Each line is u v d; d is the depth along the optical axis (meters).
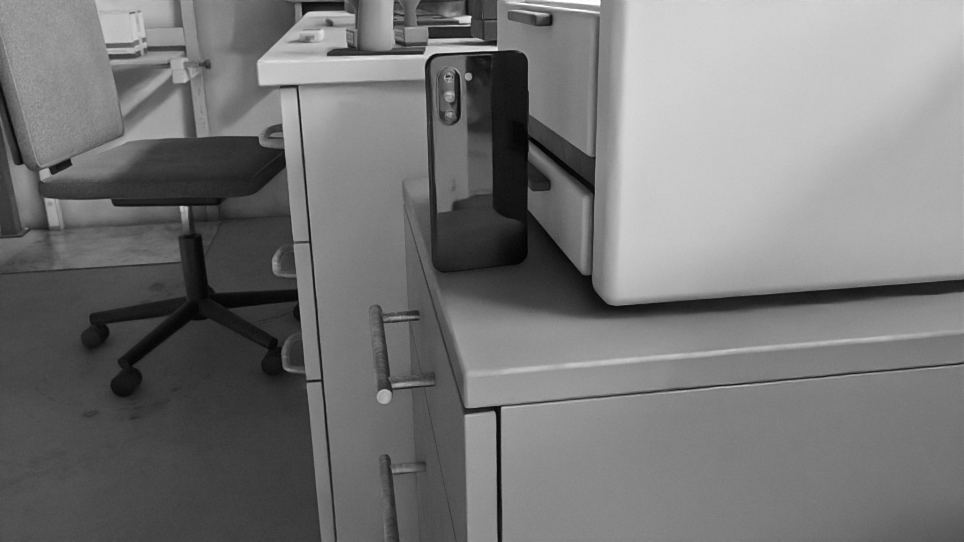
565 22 0.529
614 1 0.441
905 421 0.491
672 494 0.482
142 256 2.632
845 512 0.506
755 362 0.462
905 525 0.517
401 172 0.914
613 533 0.484
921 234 0.510
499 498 0.472
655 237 0.483
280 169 1.832
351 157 0.900
